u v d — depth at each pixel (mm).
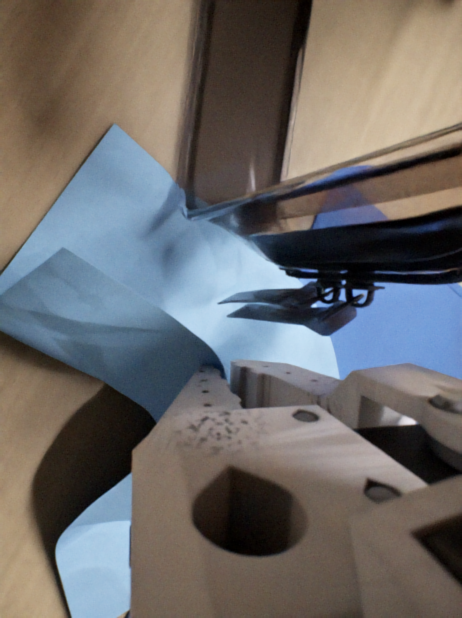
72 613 149
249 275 176
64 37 135
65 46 136
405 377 76
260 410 66
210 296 168
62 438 146
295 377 107
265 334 168
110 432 154
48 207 137
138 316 101
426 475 56
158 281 157
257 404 113
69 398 146
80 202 141
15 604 144
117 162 145
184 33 154
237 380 122
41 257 137
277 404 107
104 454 154
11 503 140
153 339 112
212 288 168
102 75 142
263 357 159
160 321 102
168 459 52
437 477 56
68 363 128
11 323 110
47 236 137
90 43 139
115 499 123
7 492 139
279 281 182
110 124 144
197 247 163
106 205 145
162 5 149
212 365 124
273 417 63
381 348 219
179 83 155
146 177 151
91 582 152
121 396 155
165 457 53
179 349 117
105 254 146
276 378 107
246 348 163
